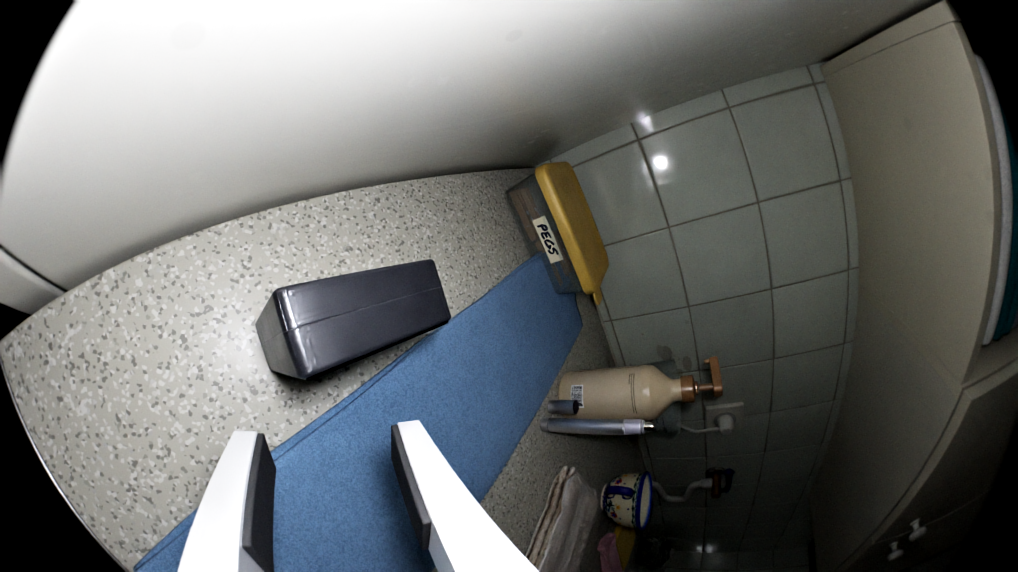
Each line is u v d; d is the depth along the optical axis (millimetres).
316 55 58
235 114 58
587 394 318
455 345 215
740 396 452
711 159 338
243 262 113
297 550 85
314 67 63
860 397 260
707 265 404
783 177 291
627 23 100
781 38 122
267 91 59
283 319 64
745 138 299
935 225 87
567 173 369
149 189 51
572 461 342
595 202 455
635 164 398
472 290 262
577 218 354
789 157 274
